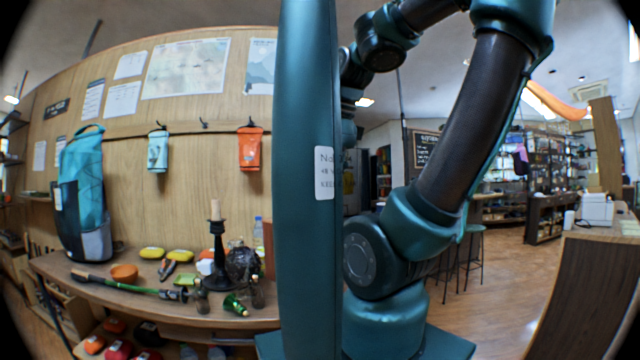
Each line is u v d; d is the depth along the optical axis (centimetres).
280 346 28.2
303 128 12.2
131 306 34.2
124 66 77.8
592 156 214.4
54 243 53.9
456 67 201.7
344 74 34.6
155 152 77.0
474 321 104.7
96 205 53.8
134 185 82.0
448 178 18.7
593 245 27.0
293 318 12.1
